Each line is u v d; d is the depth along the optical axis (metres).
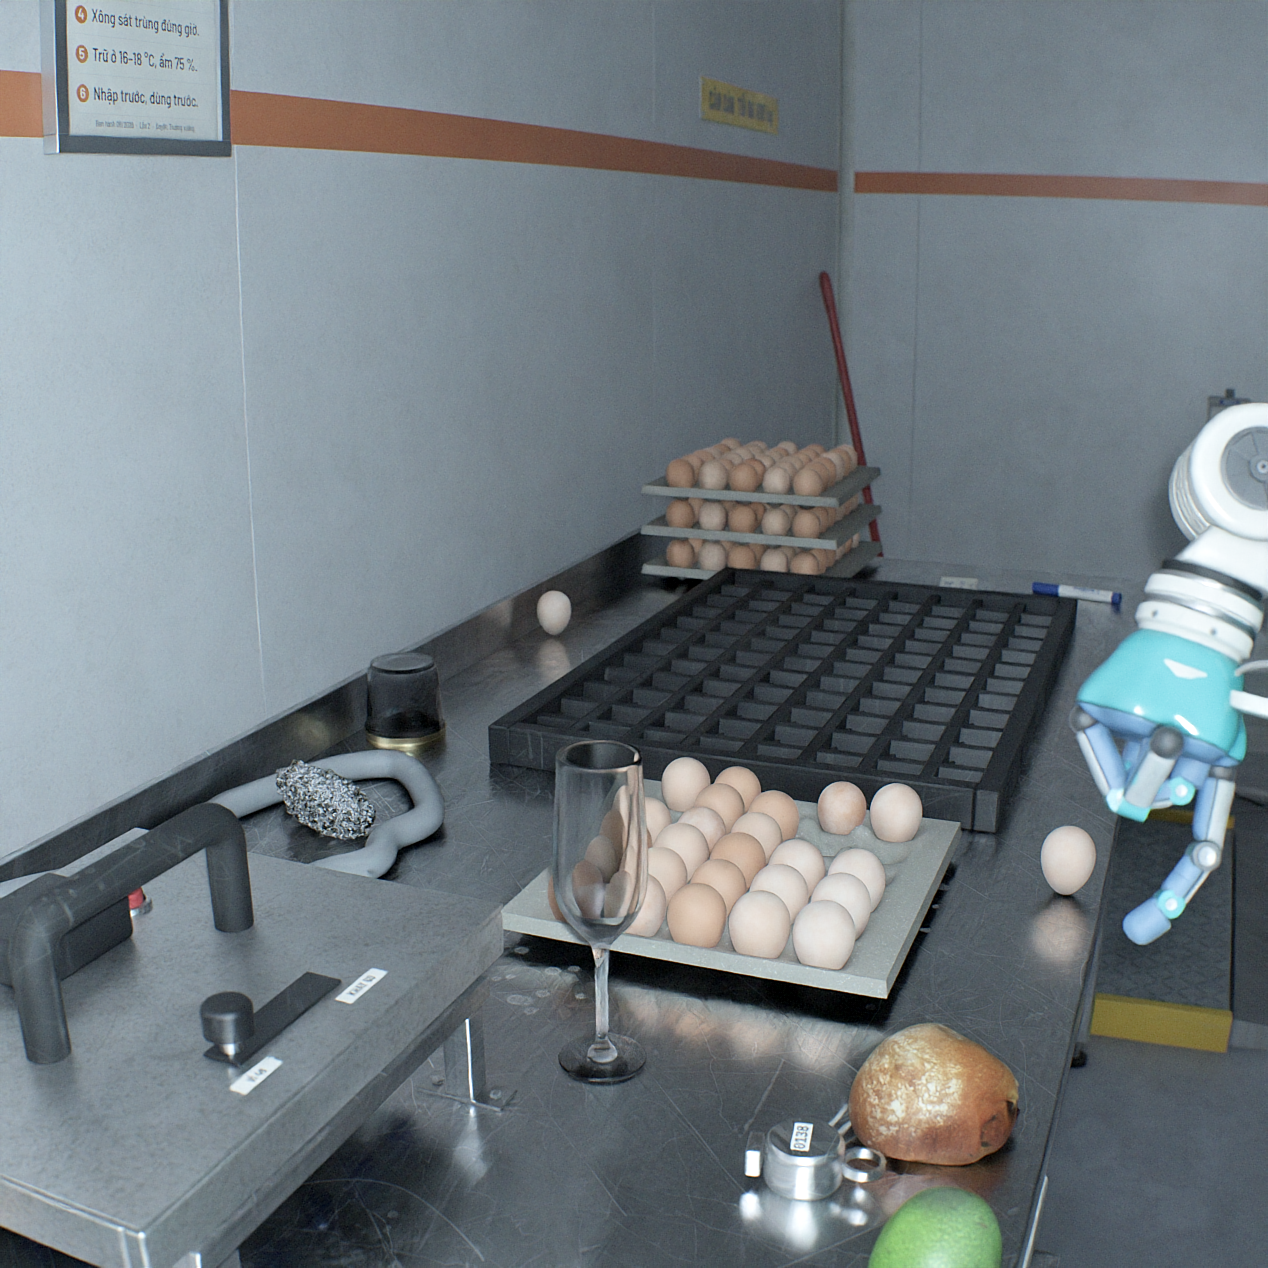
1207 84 3.181
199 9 1.282
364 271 1.629
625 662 1.733
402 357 1.727
